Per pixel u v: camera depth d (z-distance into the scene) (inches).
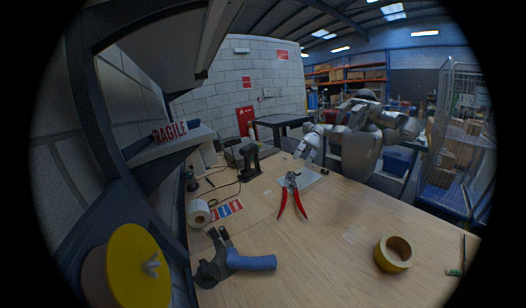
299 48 112.05
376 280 7.24
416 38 126.28
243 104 101.81
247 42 86.53
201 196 24.88
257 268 10.51
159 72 19.97
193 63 21.91
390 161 50.99
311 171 27.31
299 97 129.71
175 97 42.54
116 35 4.79
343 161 25.16
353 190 19.42
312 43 323.45
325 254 11.51
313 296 7.94
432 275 4.64
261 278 10.41
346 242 12.03
